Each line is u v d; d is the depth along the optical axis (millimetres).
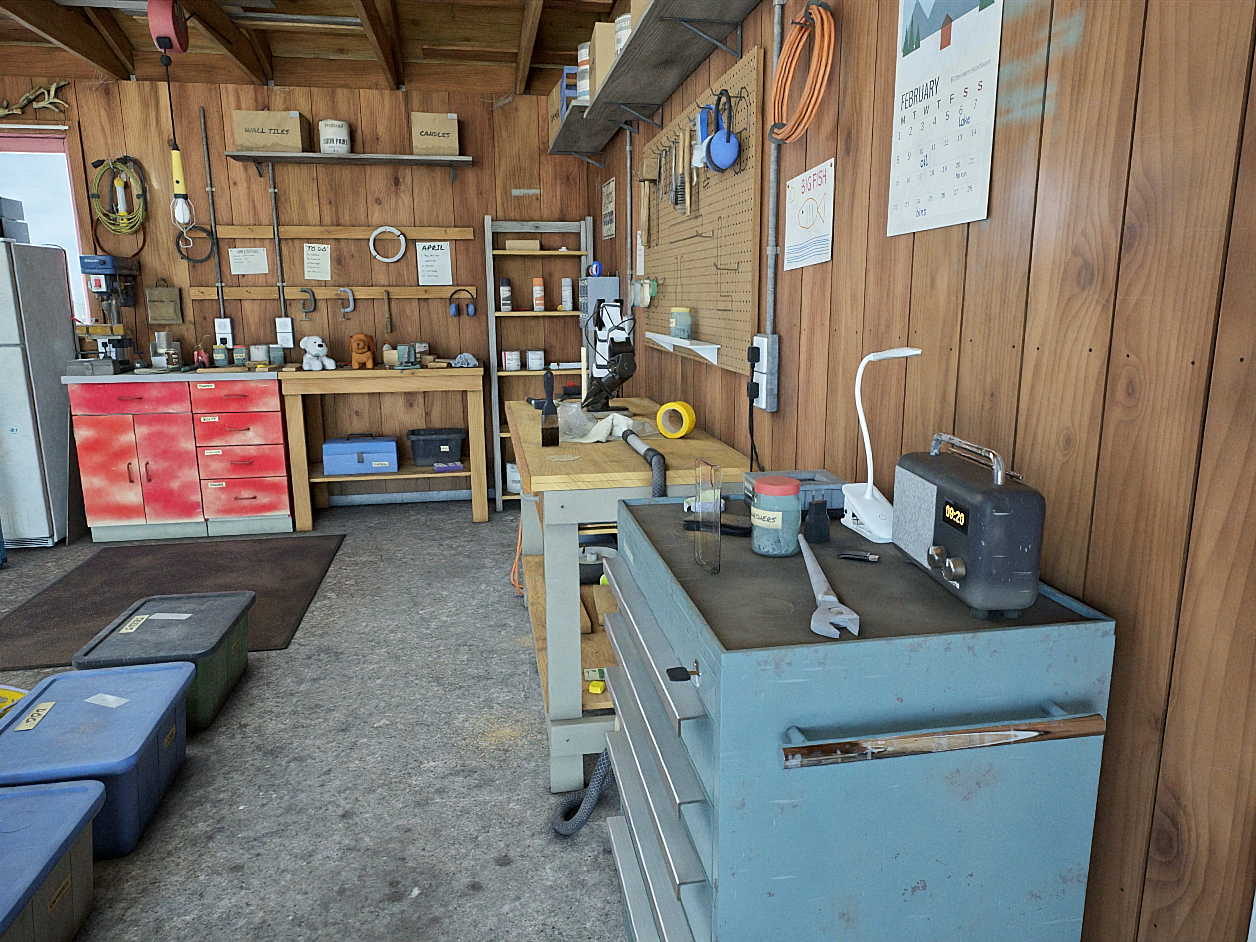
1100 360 987
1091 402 1005
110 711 2221
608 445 2515
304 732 2648
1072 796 982
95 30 4485
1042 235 1079
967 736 872
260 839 2127
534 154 5294
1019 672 934
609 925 1831
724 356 2422
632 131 3666
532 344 5524
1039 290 1090
